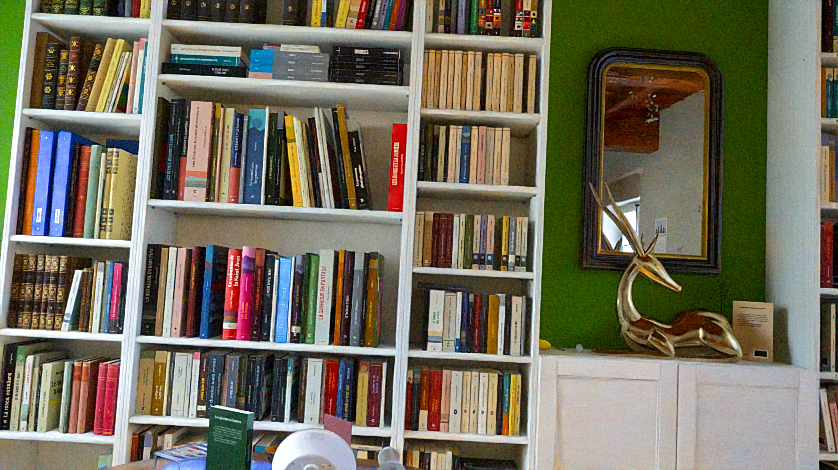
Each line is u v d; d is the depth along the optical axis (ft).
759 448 6.320
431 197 7.383
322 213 6.573
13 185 6.576
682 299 7.385
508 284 7.370
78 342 7.334
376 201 7.445
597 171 7.339
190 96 7.296
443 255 6.586
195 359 6.564
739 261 7.416
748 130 7.529
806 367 6.535
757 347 6.901
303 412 6.529
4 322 6.542
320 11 6.803
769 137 7.460
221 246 6.869
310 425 6.456
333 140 7.499
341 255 6.624
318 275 6.630
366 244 7.408
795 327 6.759
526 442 6.391
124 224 6.913
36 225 6.594
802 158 6.791
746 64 7.587
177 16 6.794
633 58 7.437
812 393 6.336
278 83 6.667
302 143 6.649
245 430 4.806
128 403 6.410
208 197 6.622
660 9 7.639
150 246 6.614
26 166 6.691
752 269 7.409
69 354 7.324
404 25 7.122
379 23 6.783
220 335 6.977
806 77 6.794
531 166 7.072
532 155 7.044
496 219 7.426
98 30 6.987
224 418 4.921
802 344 6.622
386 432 6.406
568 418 6.346
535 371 6.423
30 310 6.582
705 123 7.454
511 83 6.741
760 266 7.411
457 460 6.426
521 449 6.780
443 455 6.449
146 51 6.786
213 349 7.324
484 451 7.232
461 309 6.615
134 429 6.556
